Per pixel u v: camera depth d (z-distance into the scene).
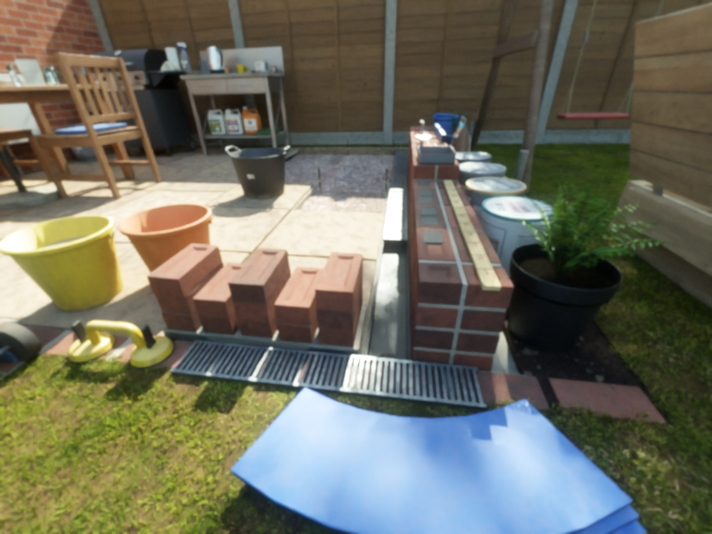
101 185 2.695
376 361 0.878
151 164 2.605
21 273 1.392
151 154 2.573
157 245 1.099
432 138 2.206
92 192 2.507
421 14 3.369
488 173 1.705
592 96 3.491
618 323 0.992
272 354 0.906
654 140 1.229
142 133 2.483
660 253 1.247
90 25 3.797
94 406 0.783
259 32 3.682
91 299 1.132
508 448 0.607
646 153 1.299
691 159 1.079
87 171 3.187
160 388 0.814
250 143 4.325
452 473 0.571
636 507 0.567
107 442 0.703
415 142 2.064
